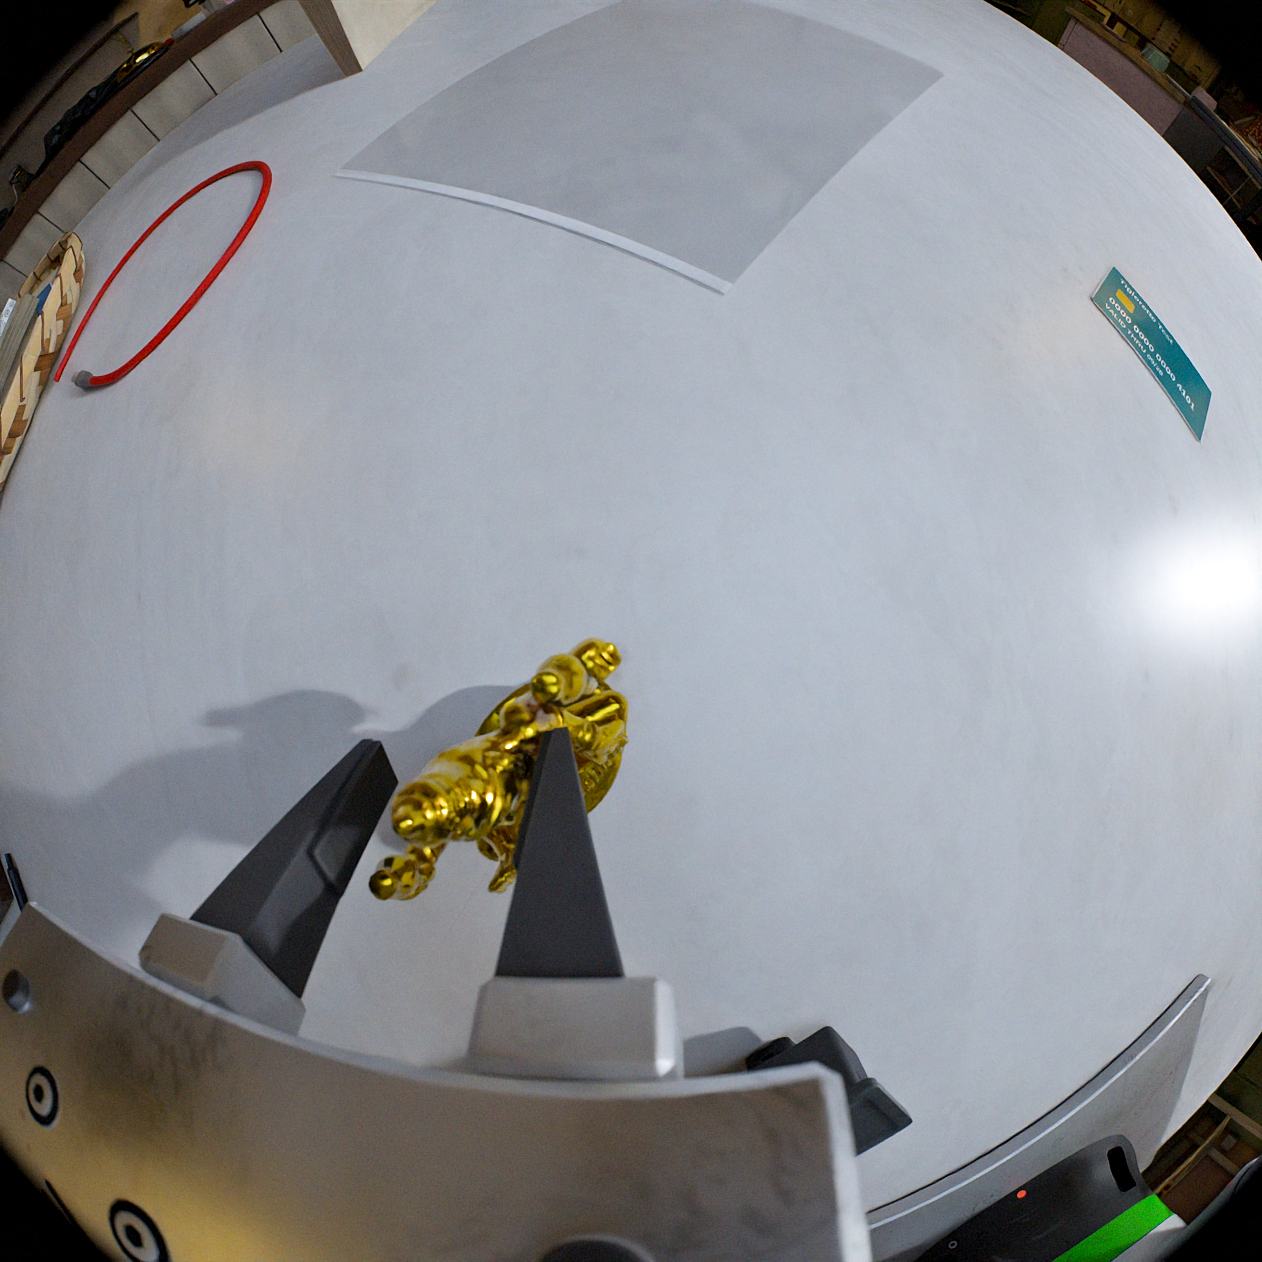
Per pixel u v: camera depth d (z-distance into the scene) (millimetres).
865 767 139
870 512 144
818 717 140
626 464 148
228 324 163
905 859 136
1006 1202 98
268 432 156
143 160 211
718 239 153
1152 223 148
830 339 148
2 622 166
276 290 163
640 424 149
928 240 150
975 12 178
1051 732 136
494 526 149
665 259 152
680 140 159
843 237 151
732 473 146
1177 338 142
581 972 51
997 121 156
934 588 141
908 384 146
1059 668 137
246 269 166
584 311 153
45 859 152
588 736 111
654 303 152
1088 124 157
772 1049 130
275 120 184
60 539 163
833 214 152
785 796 139
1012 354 145
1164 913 125
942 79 161
